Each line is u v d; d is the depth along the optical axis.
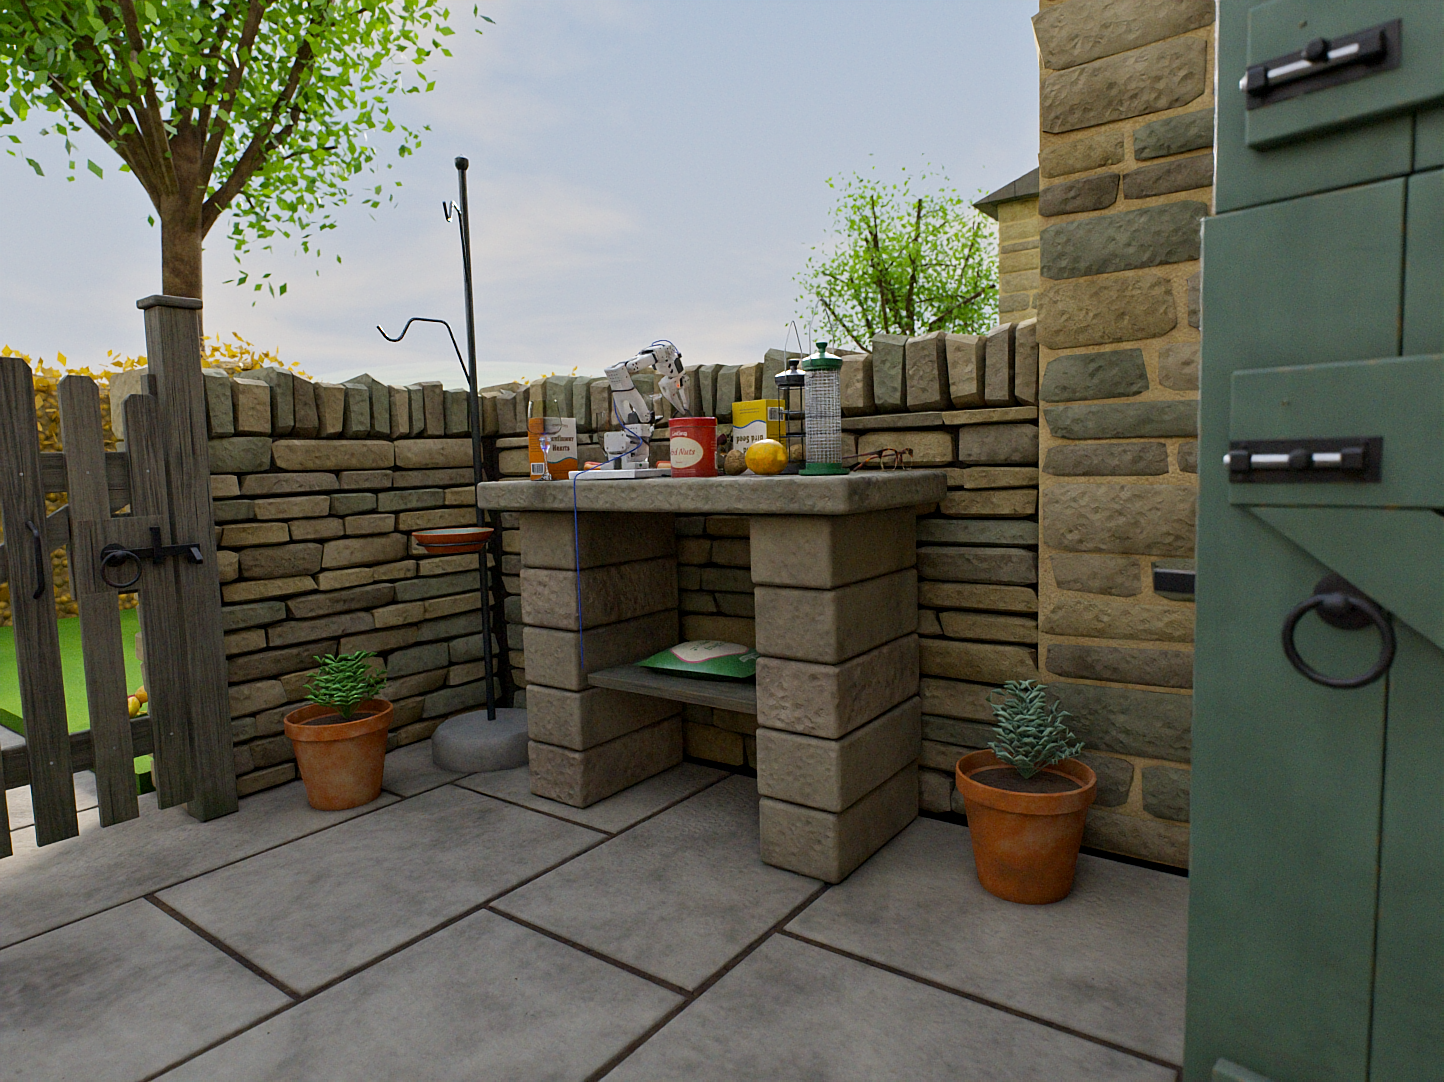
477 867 1.767
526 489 1.958
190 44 6.733
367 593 2.430
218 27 8.227
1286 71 0.727
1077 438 1.710
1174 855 1.667
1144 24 1.571
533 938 1.494
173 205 7.994
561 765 2.068
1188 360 1.582
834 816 1.636
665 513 2.251
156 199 8.034
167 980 1.394
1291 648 0.734
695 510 1.680
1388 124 0.707
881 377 1.960
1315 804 0.763
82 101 6.199
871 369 1.994
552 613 2.042
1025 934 1.460
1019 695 1.653
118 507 1.885
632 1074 1.152
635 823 1.977
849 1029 1.231
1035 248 5.475
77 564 1.811
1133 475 1.660
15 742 2.692
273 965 1.431
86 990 1.371
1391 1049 0.735
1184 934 1.443
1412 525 0.680
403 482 2.519
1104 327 1.657
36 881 1.753
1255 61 0.756
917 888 1.628
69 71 7.714
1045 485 1.760
